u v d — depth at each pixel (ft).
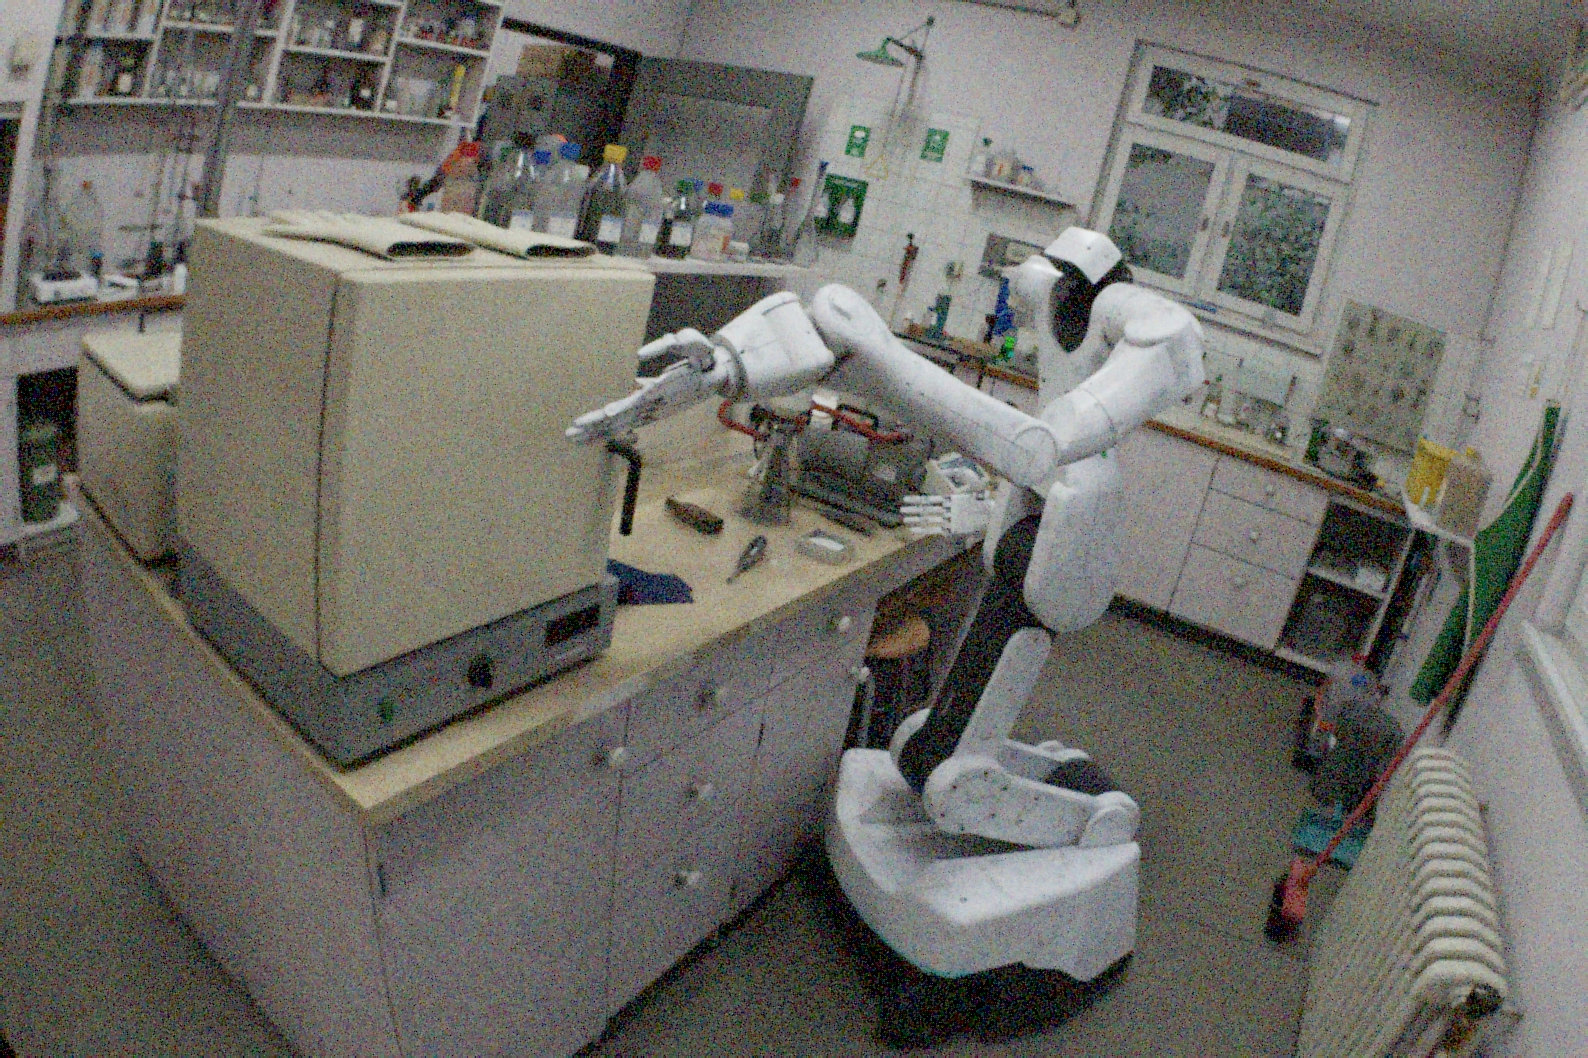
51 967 3.131
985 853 6.213
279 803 3.028
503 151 4.508
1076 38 14.592
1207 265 14.800
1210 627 13.563
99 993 3.239
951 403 3.899
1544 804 4.825
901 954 5.391
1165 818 9.037
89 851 4.117
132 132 7.796
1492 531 7.477
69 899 3.666
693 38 17.028
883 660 9.430
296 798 2.946
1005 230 15.603
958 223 15.859
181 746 3.439
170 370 3.293
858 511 6.677
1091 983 6.105
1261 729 11.478
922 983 5.383
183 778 3.522
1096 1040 5.959
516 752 3.321
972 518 6.184
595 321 3.248
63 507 7.161
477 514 3.004
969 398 3.954
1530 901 4.381
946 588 8.586
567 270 3.113
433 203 13.000
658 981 5.492
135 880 4.174
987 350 14.345
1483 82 12.436
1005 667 5.466
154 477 3.172
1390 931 4.792
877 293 16.590
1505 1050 3.712
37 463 6.485
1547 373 8.367
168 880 4.108
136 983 3.491
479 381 2.820
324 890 3.023
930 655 9.042
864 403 7.576
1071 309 5.163
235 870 3.451
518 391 3.007
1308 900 8.110
